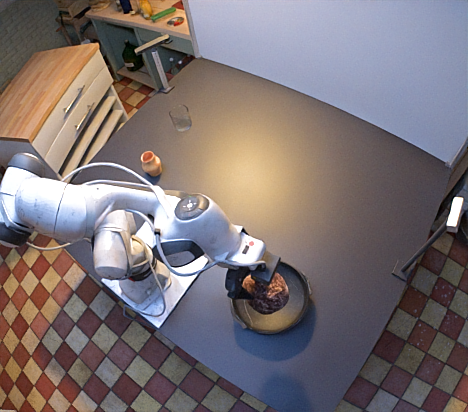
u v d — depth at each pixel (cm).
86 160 208.3
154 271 103.8
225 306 115.8
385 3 92.9
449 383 161.6
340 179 135.6
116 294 119.0
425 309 183.7
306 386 102.2
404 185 133.1
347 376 102.8
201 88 163.1
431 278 191.7
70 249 127.9
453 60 95.1
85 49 168.2
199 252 70.2
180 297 116.7
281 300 88.3
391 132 144.8
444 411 153.9
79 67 161.7
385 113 137.8
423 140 136.1
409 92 120.2
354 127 147.2
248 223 129.2
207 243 68.9
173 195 76.2
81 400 166.4
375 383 167.3
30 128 141.3
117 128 239.4
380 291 115.0
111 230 86.3
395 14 94.5
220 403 167.4
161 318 113.5
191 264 121.9
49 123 153.0
